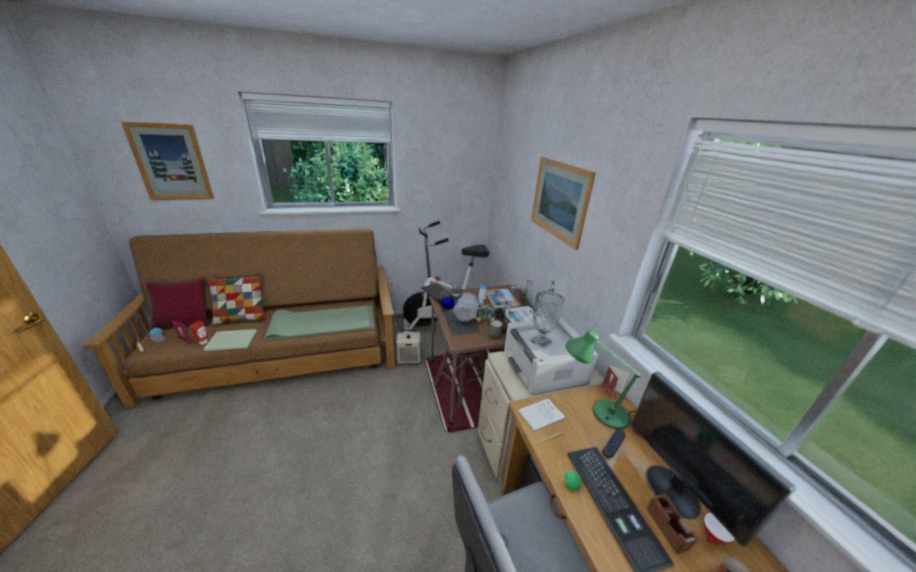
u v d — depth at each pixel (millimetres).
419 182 3095
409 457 2193
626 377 1725
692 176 1373
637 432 1537
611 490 1286
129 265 2756
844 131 912
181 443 2191
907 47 789
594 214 1898
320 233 2800
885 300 879
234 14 1955
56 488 1857
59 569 1588
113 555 1647
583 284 2049
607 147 1756
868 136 871
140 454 2109
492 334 2189
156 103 2344
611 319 1836
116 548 1673
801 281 1049
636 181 1591
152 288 2492
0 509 1616
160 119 2389
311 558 1681
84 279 2347
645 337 1738
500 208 3172
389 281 3470
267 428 2325
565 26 1761
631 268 1667
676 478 1308
